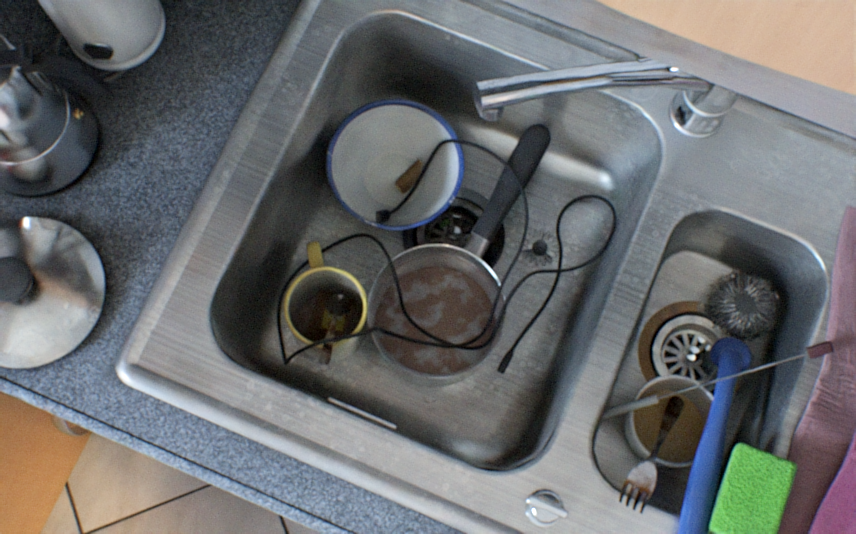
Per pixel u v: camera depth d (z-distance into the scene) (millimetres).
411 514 978
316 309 1157
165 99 1078
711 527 951
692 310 1144
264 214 1072
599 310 1033
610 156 1192
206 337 1013
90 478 1823
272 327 1177
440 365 1167
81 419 996
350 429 993
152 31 1061
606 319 1024
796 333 1066
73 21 980
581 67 909
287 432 991
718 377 1065
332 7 1103
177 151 1064
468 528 971
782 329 1115
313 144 1139
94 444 1838
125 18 1003
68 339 999
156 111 1075
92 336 1015
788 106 543
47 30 1095
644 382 1124
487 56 1109
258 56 1092
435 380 1127
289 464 988
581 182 1226
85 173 1051
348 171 1198
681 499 1090
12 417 1416
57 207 1047
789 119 1076
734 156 1068
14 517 1565
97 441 1839
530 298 1193
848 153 1071
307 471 986
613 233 1180
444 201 1166
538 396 1153
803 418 993
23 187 1026
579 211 1219
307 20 1098
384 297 1188
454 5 1106
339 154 1179
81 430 1180
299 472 986
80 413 997
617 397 1116
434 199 1194
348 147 1193
